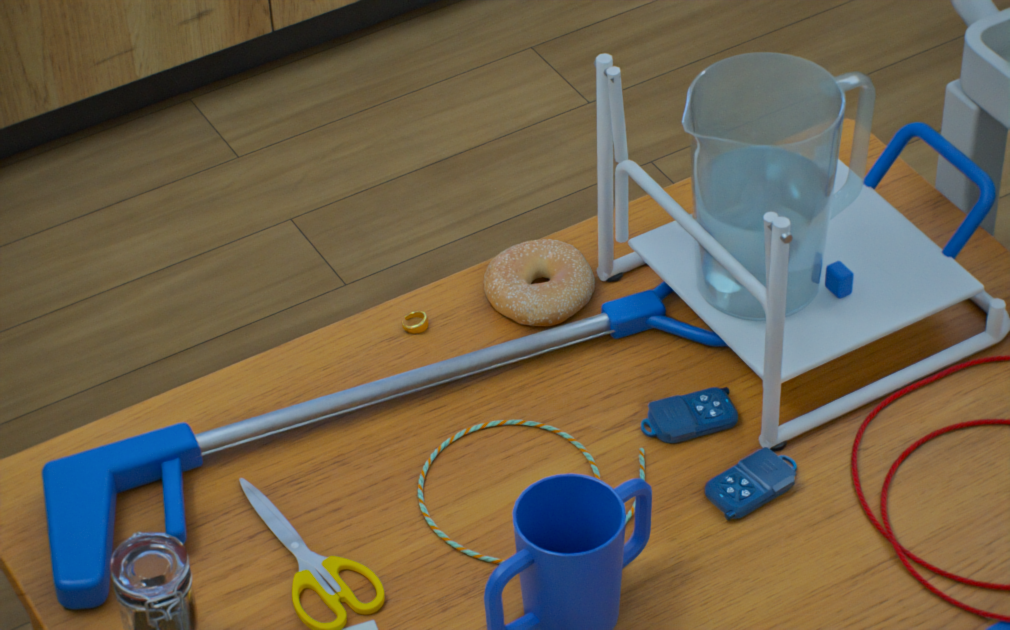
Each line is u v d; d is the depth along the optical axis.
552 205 3.124
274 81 3.340
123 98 3.276
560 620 1.603
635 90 3.300
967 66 1.962
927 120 3.232
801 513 1.711
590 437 1.773
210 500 1.737
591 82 3.316
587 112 3.267
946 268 1.830
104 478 1.717
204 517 1.725
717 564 1.678
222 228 3.110
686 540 1.695
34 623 1.681
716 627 1.636
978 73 1.950
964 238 1.834
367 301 2.998
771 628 1.634
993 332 1.820
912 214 1.948
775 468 1.726
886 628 1.631
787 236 1.615
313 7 3.264
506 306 1.858
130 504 1.737
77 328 2.977
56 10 3.050
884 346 1.835
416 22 3.433
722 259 1.721
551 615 1.603
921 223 1.940
